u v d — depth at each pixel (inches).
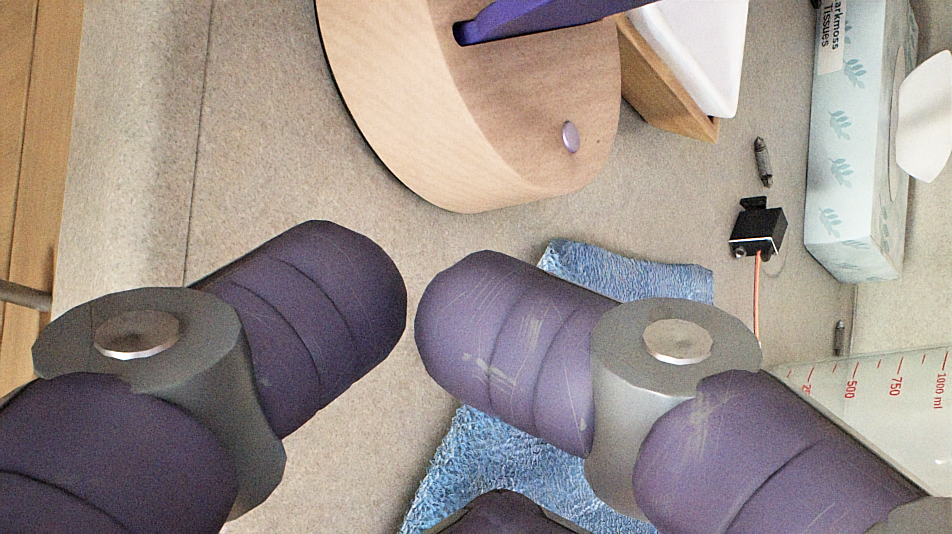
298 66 8.60
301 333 3.41
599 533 14.25
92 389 2.72
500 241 11.63
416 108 8.65
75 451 2.56
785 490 2.74
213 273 3.45
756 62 19.23
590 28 10.25
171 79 7.47
